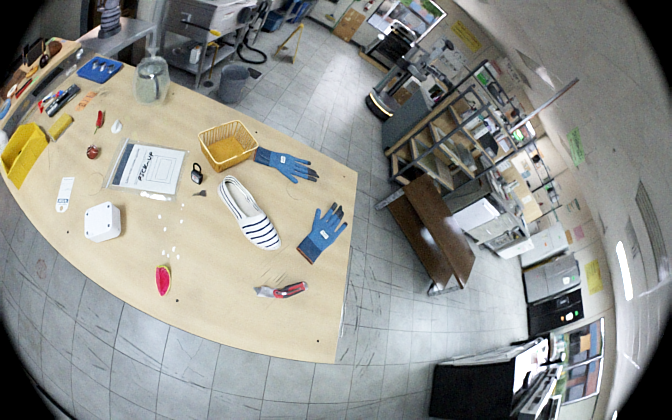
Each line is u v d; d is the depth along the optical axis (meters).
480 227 2.894
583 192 3.586
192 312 0.435
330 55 3.743
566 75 1.422
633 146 0.552
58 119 0.281
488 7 2.082
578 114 1.761
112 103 0.485
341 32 4.654
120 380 0.509
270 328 0.525
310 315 0.604
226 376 0.932
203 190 0.597
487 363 1.264
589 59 0.686
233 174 0.681
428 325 1.943
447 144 2.252
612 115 0.779
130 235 0.416
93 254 0.323
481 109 1.627
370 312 1.685
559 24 0.775
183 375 0.791
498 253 3.531
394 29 4.325
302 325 0.576
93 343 0.511
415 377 1.559
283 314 0.565
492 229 2.894
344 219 0.849
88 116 0.404
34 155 0.192
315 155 0.925
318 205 0.813
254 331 0.499
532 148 2.335
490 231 2.947
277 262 0.632
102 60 0.460
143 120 0.553
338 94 3.054
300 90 2.600
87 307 0.595
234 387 0.915
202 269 0.503
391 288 1.920
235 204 0.587
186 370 0.820
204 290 0.481
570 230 3.948
